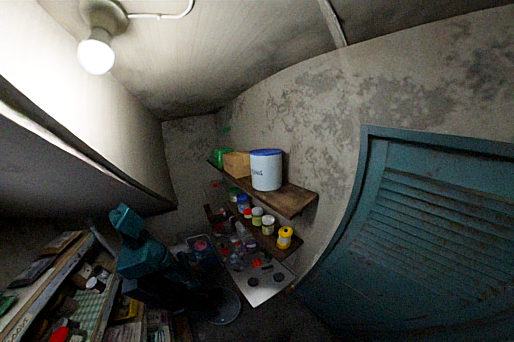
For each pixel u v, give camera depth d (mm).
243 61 315
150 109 519
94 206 205
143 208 731
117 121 183
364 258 229
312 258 479
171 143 1125
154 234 1118
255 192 502
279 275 614
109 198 262
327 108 300
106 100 103
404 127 87
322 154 379
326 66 217
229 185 1458
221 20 96
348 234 335
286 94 431
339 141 302
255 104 643
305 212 510
